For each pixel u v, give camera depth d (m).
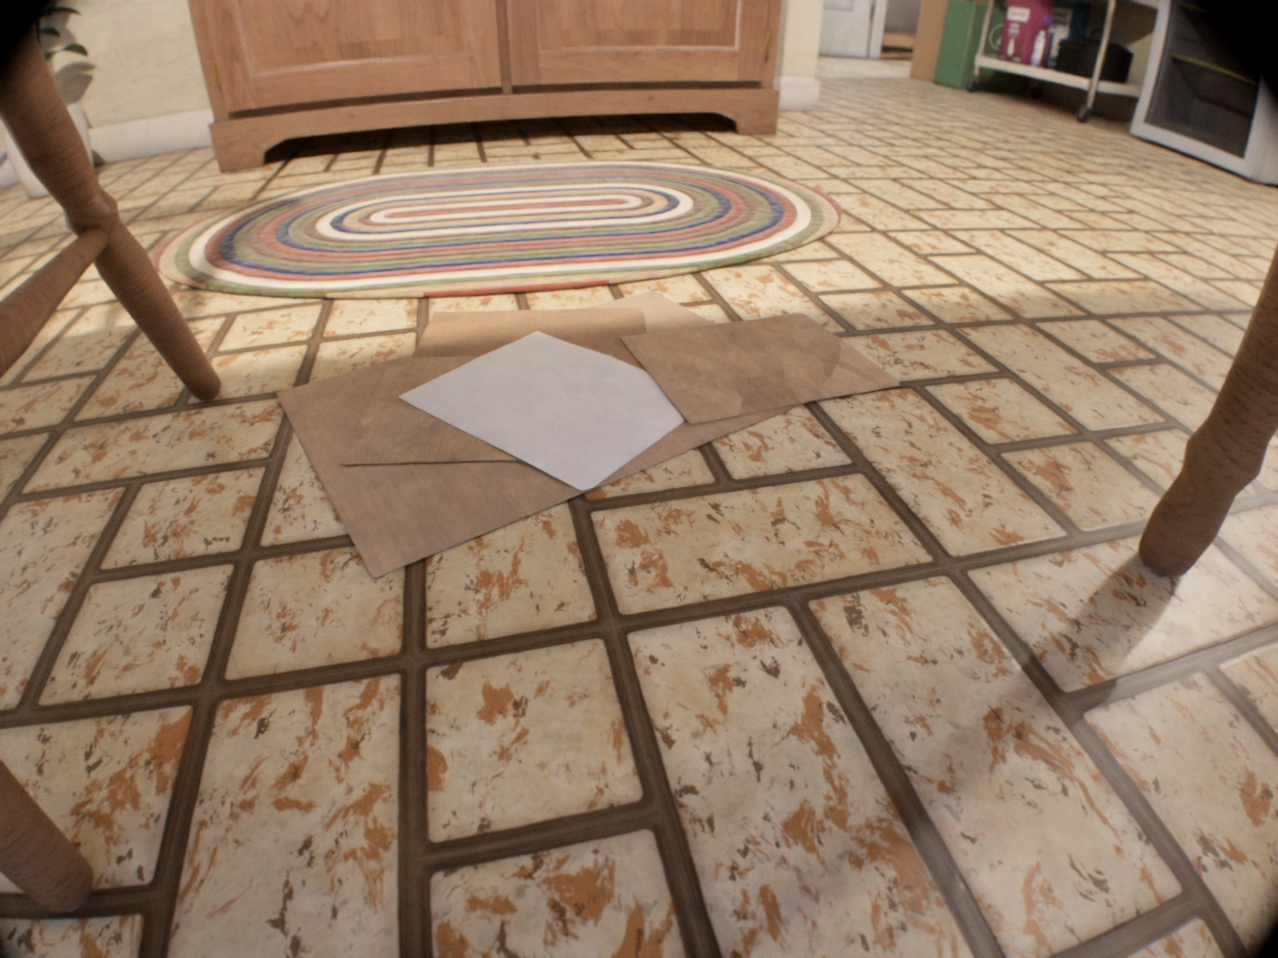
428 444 0.475
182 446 0.481
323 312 0.673
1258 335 0.285
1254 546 0.395
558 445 0.473
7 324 0.276
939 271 0.776
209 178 1.235
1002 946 0.225
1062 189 1.181
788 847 0.258
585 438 0.480
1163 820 0.258
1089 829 0.258
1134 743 0.289
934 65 2.781
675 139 1.417
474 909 0.239
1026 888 0.241
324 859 0.252
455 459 0.460
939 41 2.716
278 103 1.214
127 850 0.249
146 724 0.296
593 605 0.359
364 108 1.265
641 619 0.351
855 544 0.398
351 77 1.219
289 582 0.372
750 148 1.347
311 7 1.128
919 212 0.985
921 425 0.503
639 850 0.258
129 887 0.237
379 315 0.664
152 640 0.336
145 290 0.445
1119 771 0.278
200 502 0.428
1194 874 0.238
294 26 1.140
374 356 0.592
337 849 0.255
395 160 1.274
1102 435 0.497
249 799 0.270
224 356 0.598
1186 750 0.284
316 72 1.198
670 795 0.276
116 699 0.306
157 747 0.287
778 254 0.810
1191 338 0.654
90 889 0.232
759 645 0.338
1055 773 0.279
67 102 1.395
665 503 0.428
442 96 1.296
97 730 0.292
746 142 1.401
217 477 0.450
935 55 2.756
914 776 0.281
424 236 0.845
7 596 0.357
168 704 0.306
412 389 0.536
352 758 0.287
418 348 0.597
